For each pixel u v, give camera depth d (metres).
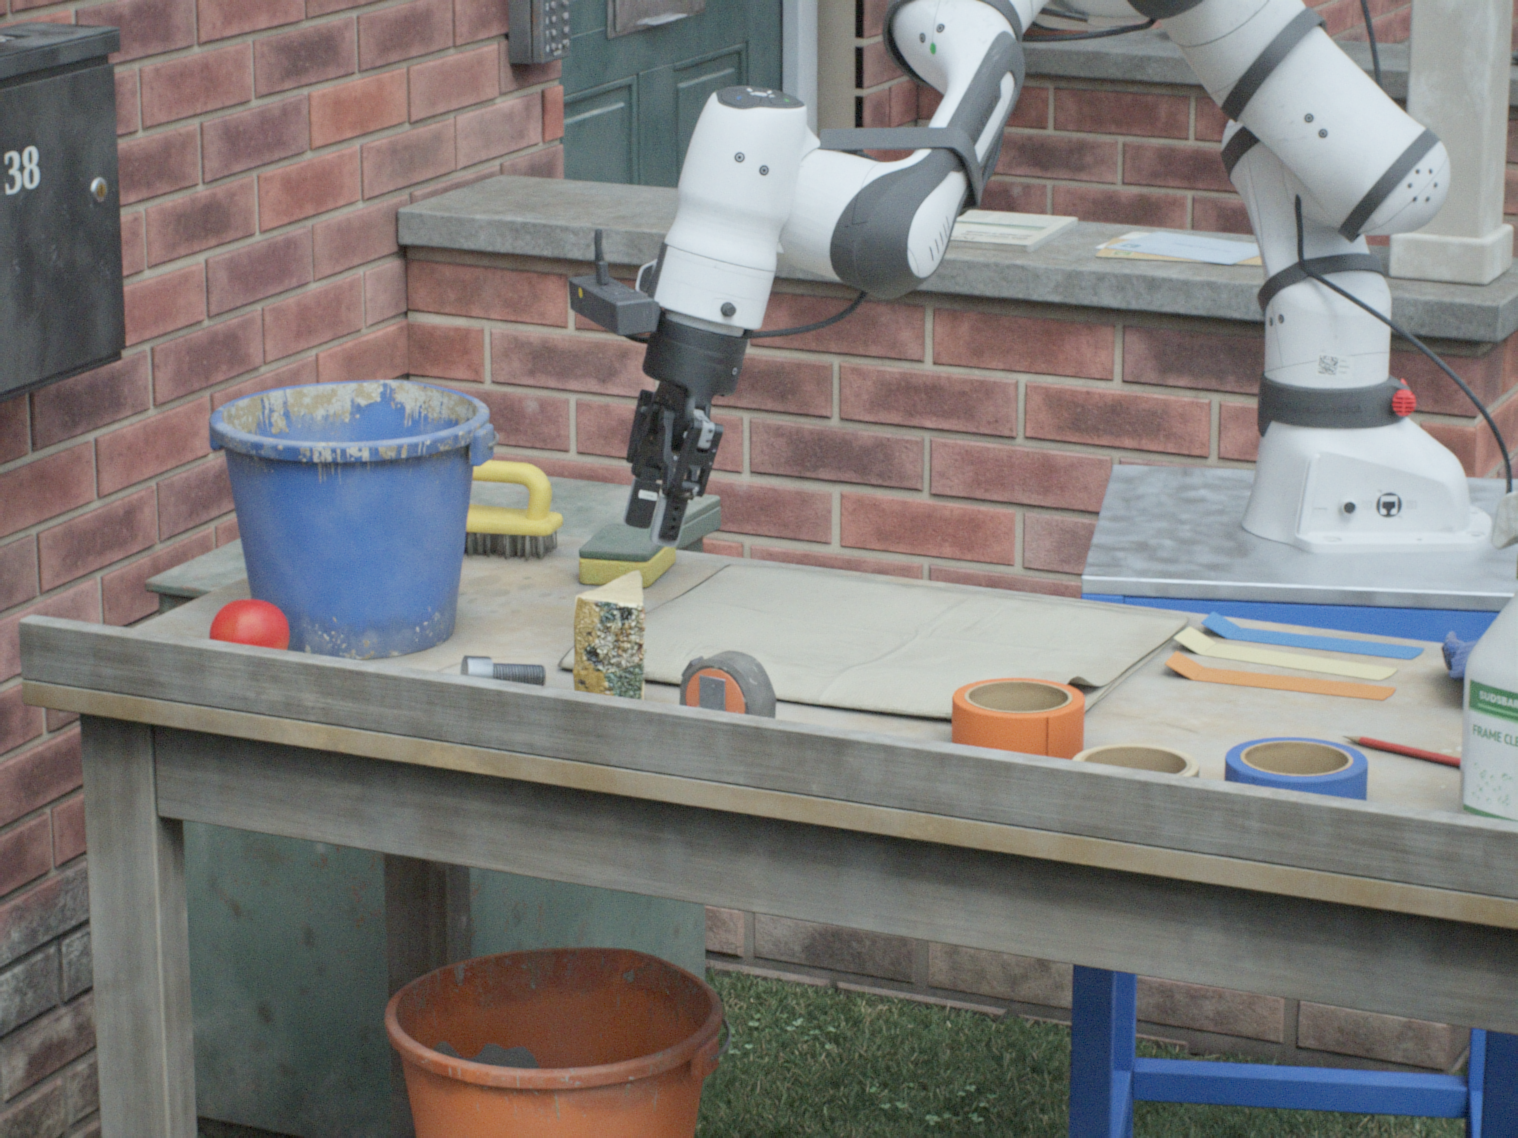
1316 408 3.488
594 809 3.021
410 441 3.169
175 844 3.231
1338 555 3.480
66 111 3.813
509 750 3.005
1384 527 3.507
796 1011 4.614
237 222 4.329
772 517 4.553
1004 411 4.394
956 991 4.608
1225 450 4.297
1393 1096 3.891
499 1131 3.295
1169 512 3.624
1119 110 5.934
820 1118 4.302
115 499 4.179
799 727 2.899
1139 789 2.788
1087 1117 3.547
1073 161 5.985
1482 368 4.162
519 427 4.667
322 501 3.180
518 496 4.406
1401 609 3.380
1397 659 3.234
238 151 4.311
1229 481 3.735
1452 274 4.194
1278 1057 4.454
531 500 3.522
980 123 3.079
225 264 4.313
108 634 3.137
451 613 3.286
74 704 3.168
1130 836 2.800
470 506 3.574
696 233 2.996
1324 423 3.490
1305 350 3.484
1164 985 4.490
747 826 2.967
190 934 4.174
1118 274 4.275
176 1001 3.260
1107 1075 3.534
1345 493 3.499
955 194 3.059
